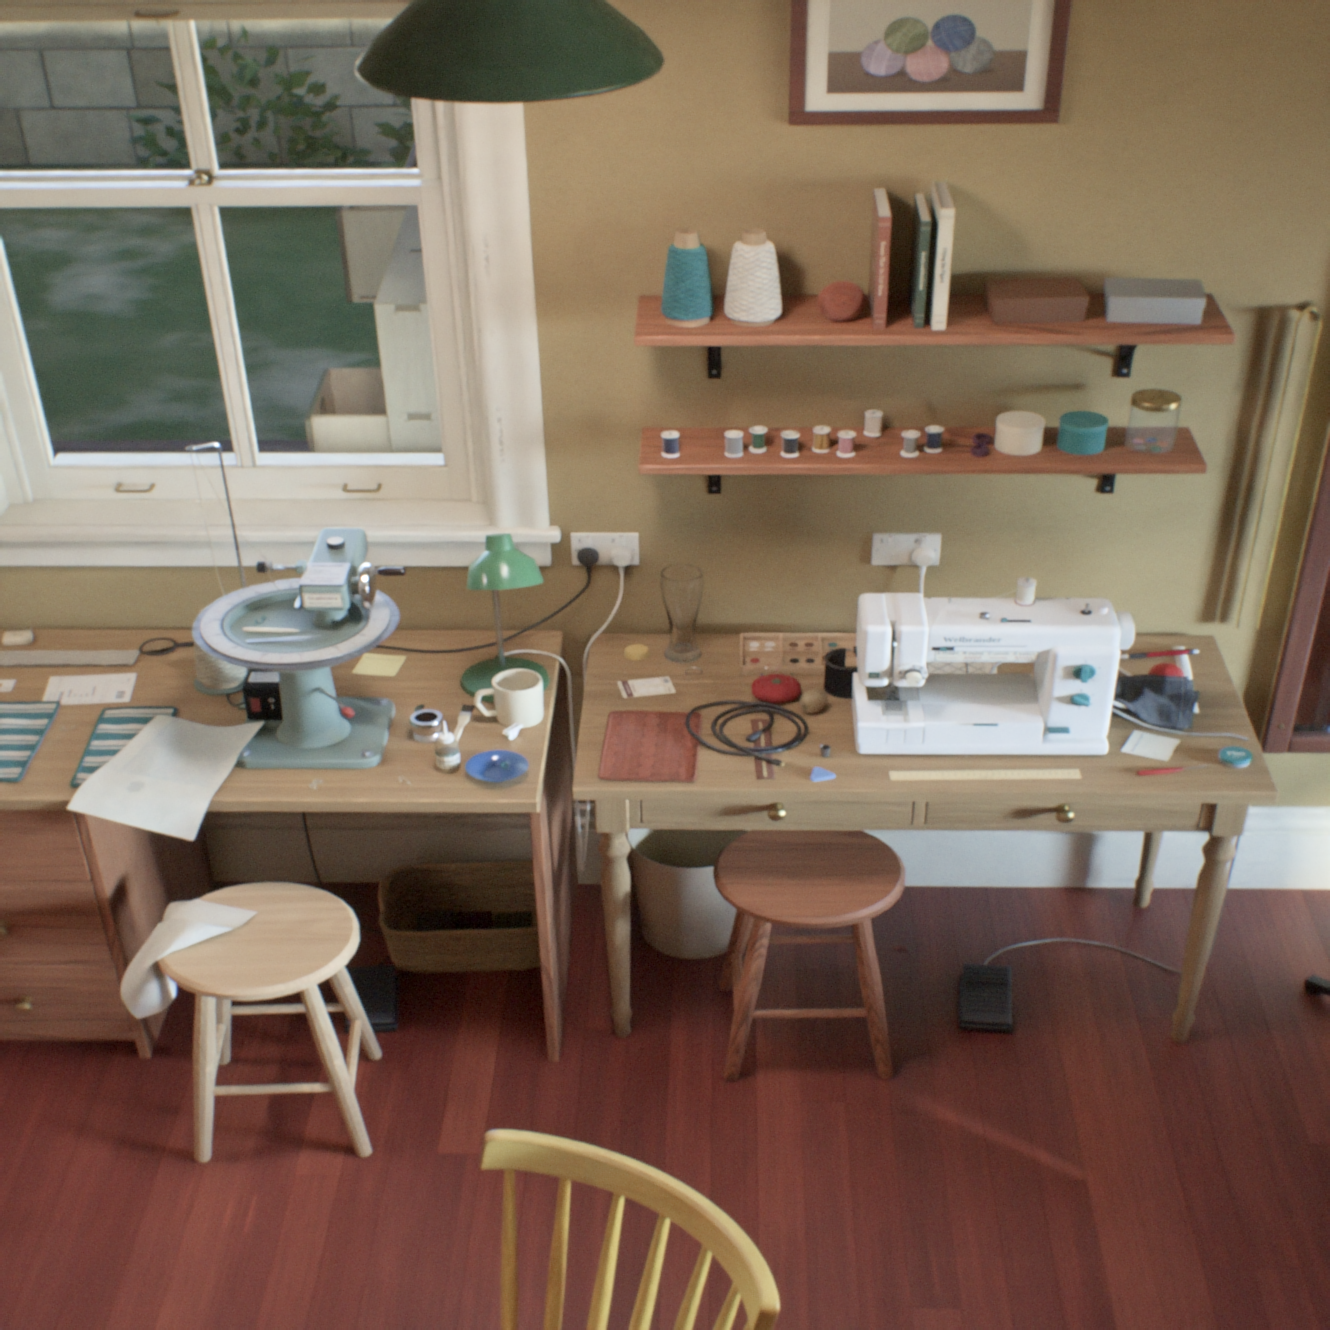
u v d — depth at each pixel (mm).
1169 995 3955
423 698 3669
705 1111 3698
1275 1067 3773
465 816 4202
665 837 4122
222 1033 3708
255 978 3346
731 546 3767
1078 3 3116
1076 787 3404
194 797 3405
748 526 3738
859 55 3166
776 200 3334
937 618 3380
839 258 3396
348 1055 3648
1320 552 3698
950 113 3210
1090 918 4167
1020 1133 3636
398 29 2341
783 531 3743
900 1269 3367
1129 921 4157
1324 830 4140
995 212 3335
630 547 3765
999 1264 3373
